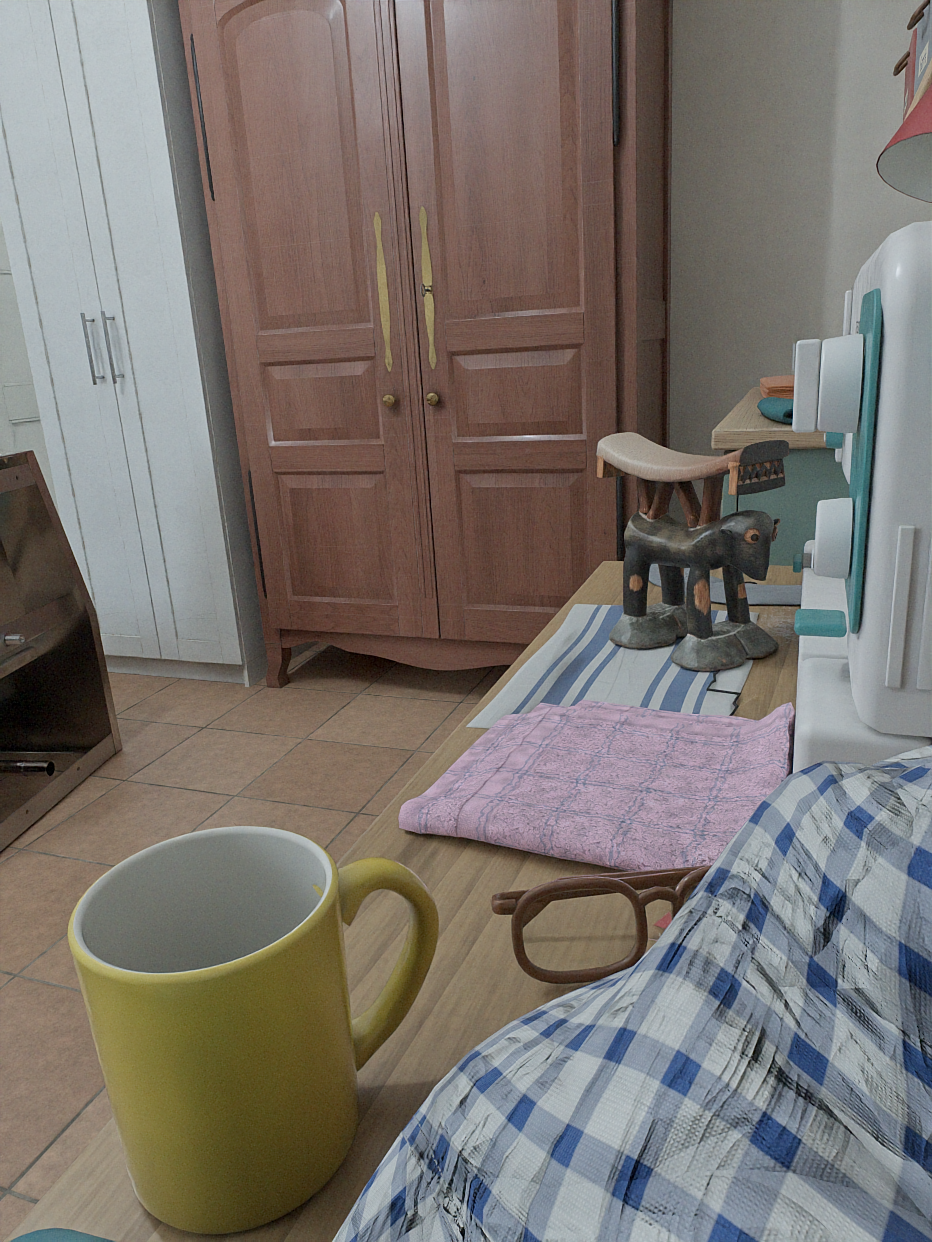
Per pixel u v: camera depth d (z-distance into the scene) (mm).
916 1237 99
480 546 2401
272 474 2556
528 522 2333
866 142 2323
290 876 307
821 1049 121
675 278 2579
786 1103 115
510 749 538
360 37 2113
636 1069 126
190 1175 257
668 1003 132
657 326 2425
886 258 358
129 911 293
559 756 522
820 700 427
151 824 2032
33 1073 1334
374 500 2471
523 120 2045
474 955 383
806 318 2493
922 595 367
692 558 687
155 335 2555
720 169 2457
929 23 1205
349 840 1914
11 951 1618
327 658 3059
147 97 2337
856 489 405
